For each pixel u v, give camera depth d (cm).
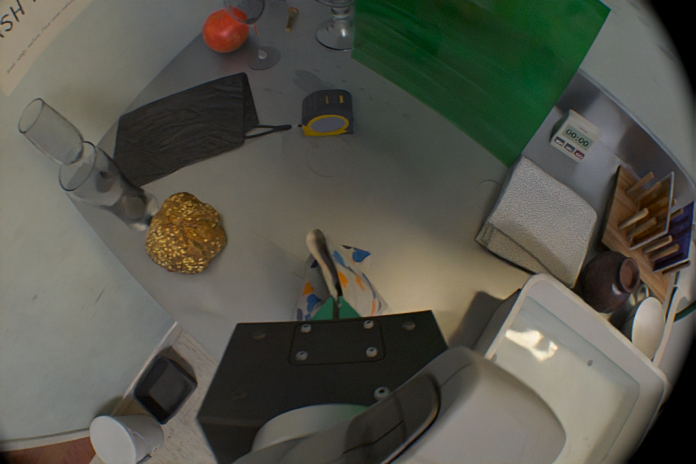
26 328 59.0
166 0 51.2
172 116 55.8
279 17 61.6
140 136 55.5
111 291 84.2
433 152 49.6
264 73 57.1
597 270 36.8
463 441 6.7
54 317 67.2
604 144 47.0
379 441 7.8
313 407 12.5
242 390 15.4
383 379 15.4
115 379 107.7
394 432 7.6
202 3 58.5
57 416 81.8
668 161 35.7
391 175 49.1
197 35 63.2
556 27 26.9
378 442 7.8
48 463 113.8
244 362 17.6
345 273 31.7
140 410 124.2
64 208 57.7
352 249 46.3
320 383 15.6
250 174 51.3
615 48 32.8
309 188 49.7
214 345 44.2
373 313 36.0
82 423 98.5
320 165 50.6
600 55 36.2
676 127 31.2
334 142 51.6
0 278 47.7
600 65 37.5
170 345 131.9
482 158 48.6
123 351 104.1
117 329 95.1
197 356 130.5
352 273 33.2
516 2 28.6
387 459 6.9
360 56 54.9
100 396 103.0
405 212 47.3
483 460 6.8
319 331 20.0
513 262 42.3
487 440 6.8
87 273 72.5
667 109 31.0
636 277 32.3
